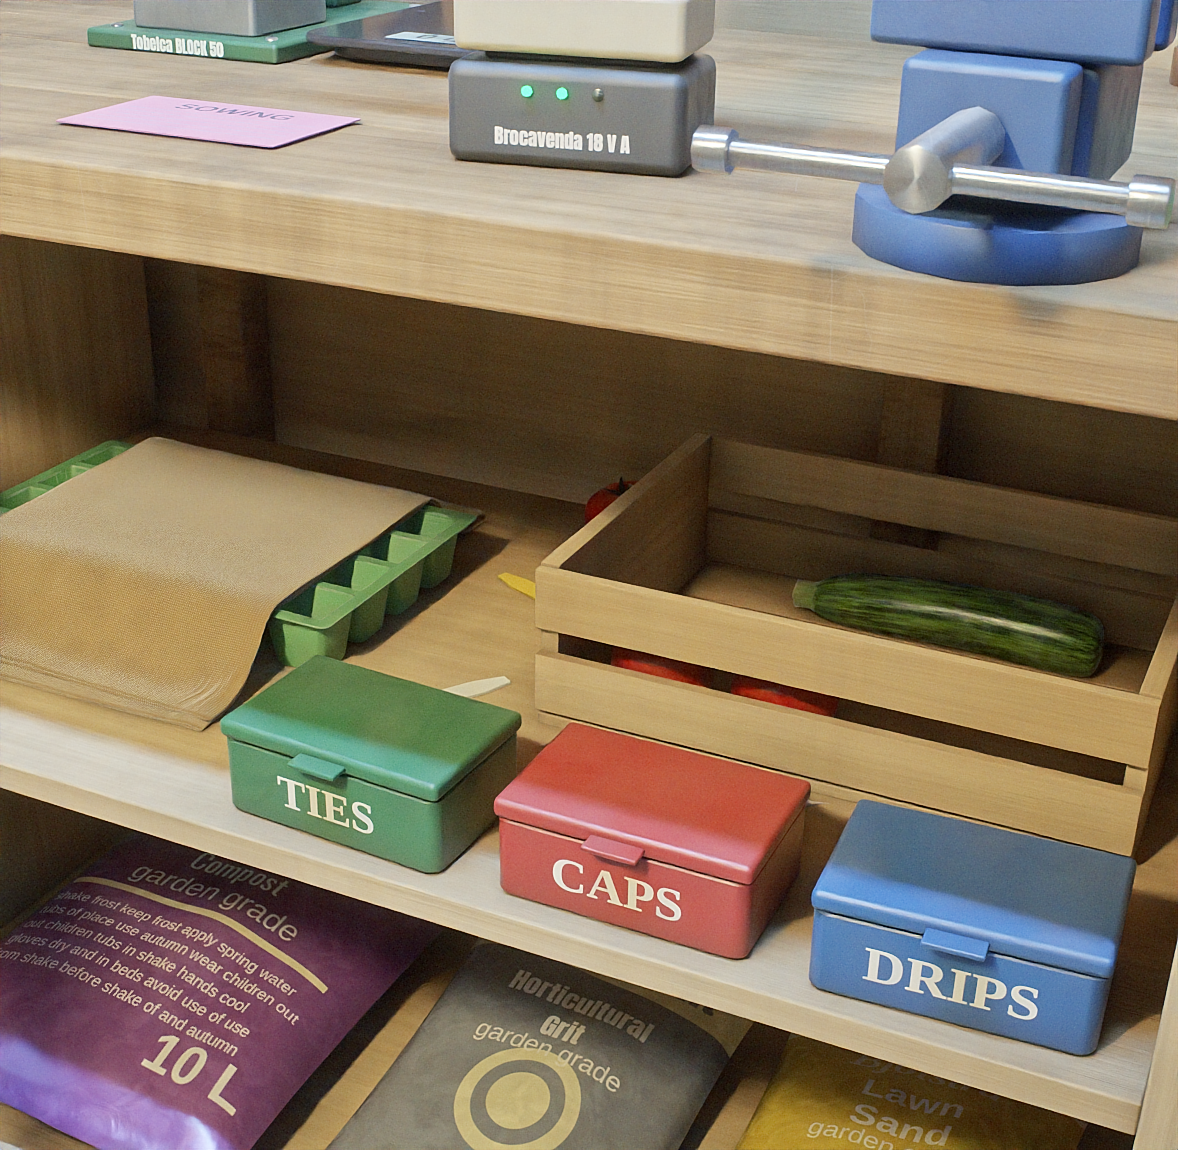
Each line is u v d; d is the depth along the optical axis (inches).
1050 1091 31.69
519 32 29.93
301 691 39.05
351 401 59.28
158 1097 47.93
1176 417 24.33
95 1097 48.08
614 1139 47.54
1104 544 45.11
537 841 35.26
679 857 33.85
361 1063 53.14
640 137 30.10
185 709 42.23
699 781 36.04
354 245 28.88
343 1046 53.81
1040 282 24.76
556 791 35.58
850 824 34.74
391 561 48.52
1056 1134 47.88
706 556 50.27
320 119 34.00
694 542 49.13
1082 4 23.79
